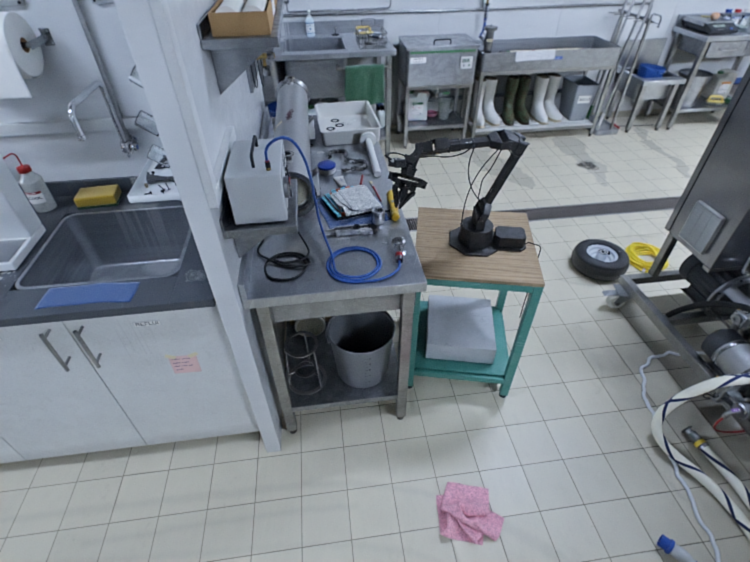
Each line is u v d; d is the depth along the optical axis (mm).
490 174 3695
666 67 4319
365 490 1717
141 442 1738
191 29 1047
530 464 1791
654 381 2095
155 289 1285
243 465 1797
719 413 1962
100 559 1543
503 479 1746
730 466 1779
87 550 1565
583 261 2632
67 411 1552
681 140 4187
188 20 1028
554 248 2902
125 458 1824
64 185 1671
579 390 2060
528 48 4072
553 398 2028
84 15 1348
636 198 3380
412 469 1779
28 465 1804
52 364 1391
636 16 3749
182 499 1696
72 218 1600
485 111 4205
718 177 1943
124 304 1237
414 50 3527
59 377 1434
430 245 1743
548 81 4067
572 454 1822
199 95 1063
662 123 4508
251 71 1862
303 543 1577
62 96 1486
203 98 1099
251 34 1141
